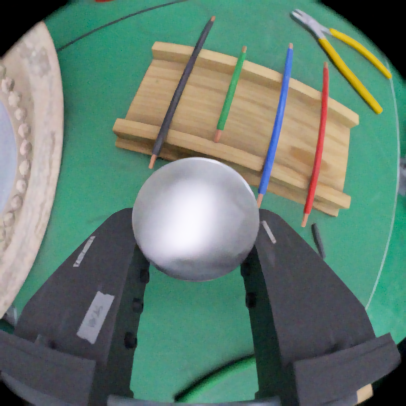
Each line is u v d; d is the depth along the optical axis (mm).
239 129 155
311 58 158
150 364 167
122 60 157
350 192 164
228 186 75
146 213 77
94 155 160
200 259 80
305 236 165
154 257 80
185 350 167
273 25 156
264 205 163
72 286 64
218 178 75
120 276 68
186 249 79
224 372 159
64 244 162
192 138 141
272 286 65
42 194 153
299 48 158
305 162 156
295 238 84
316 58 158
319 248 161
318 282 65
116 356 52
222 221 77
